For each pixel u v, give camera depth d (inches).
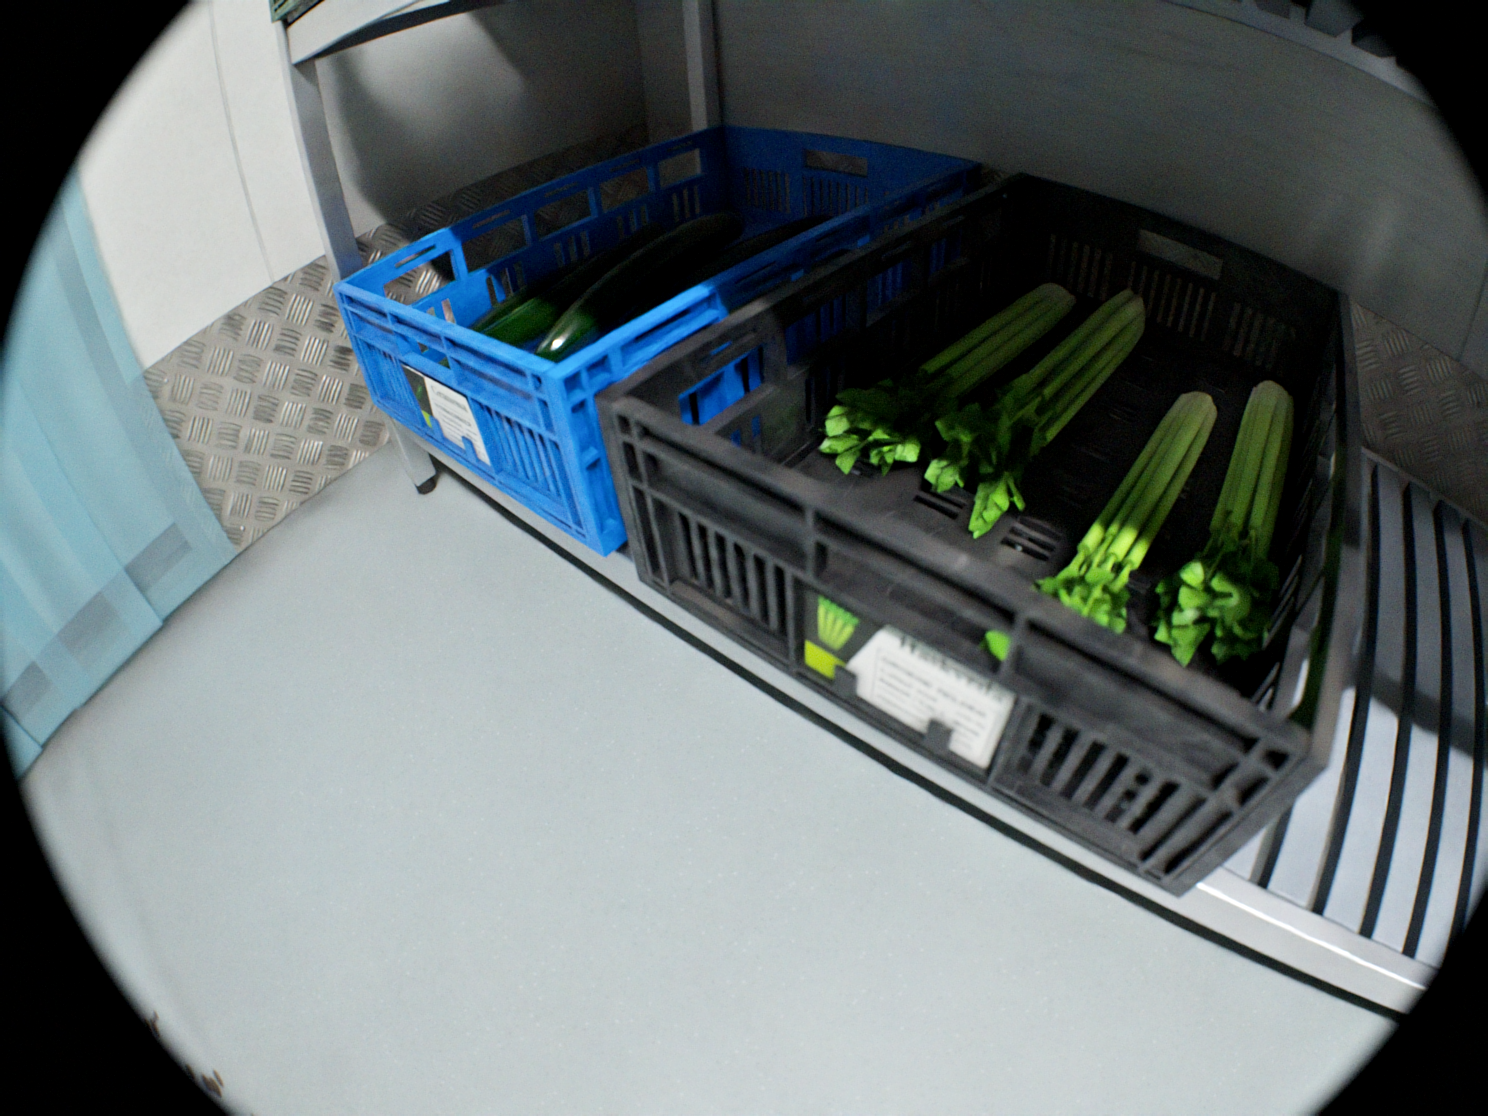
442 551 29.54
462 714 23.53
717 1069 15.00
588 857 19.77
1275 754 8.81
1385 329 20.07
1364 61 13.47
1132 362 26.43
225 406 26.58
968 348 24.33
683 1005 16.41
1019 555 19.13
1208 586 15.82
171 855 17.99
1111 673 10.34
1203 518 19.80
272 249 25.29
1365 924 10.74
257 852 18.83
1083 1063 14.02
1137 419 23.56
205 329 24.02
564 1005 16.28
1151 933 16.55
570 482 18.61
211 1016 13.69
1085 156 25.60
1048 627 10.86
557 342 26.45
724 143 36.28
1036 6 22.10
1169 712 9.71
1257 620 14.89
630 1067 14.98
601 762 22.19
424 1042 14.90
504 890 18.86
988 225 30.95
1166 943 16.21
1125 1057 13.86
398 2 11.73
